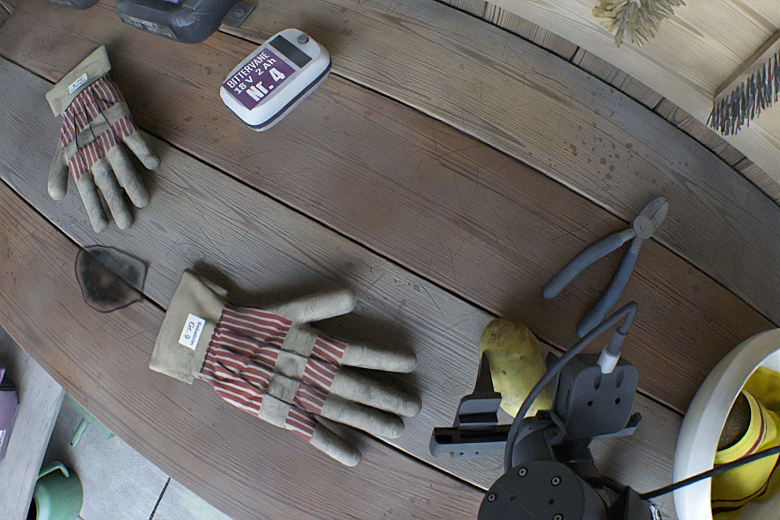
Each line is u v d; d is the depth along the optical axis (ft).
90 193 1.473
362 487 1.372
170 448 1.393
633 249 1.468
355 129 1.590
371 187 1.550
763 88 1.008
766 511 1.106
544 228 1.519
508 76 1.627
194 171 1.572
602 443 1.382
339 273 1.498
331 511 1.357
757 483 1.075
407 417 1.413
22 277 1.509
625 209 1.529
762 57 0.921
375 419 1.342
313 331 1.367
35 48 1.734
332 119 1.599
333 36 1.668
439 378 1.435
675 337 1.442
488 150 1.571
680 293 1.471
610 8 1.014
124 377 1.438
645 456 1.367
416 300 1.480
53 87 1.577
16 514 2.559
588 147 1.573
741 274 1.479
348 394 1.353
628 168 1.558
